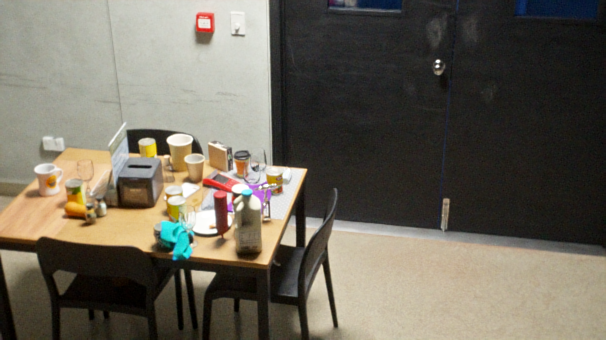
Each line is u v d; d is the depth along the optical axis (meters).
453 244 4.607
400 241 4.634
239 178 3.758
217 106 4.553
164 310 4.086
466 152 4.479
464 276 4.335
